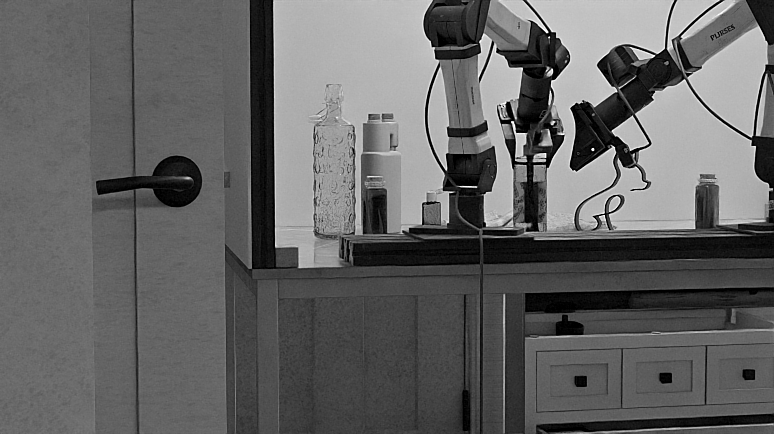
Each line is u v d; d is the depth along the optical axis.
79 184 1.581
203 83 2.036
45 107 1.551
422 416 3.946
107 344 2.013
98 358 2.010
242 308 3.841
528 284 2.889
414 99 3.757
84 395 1.597
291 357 3.882
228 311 3.669
